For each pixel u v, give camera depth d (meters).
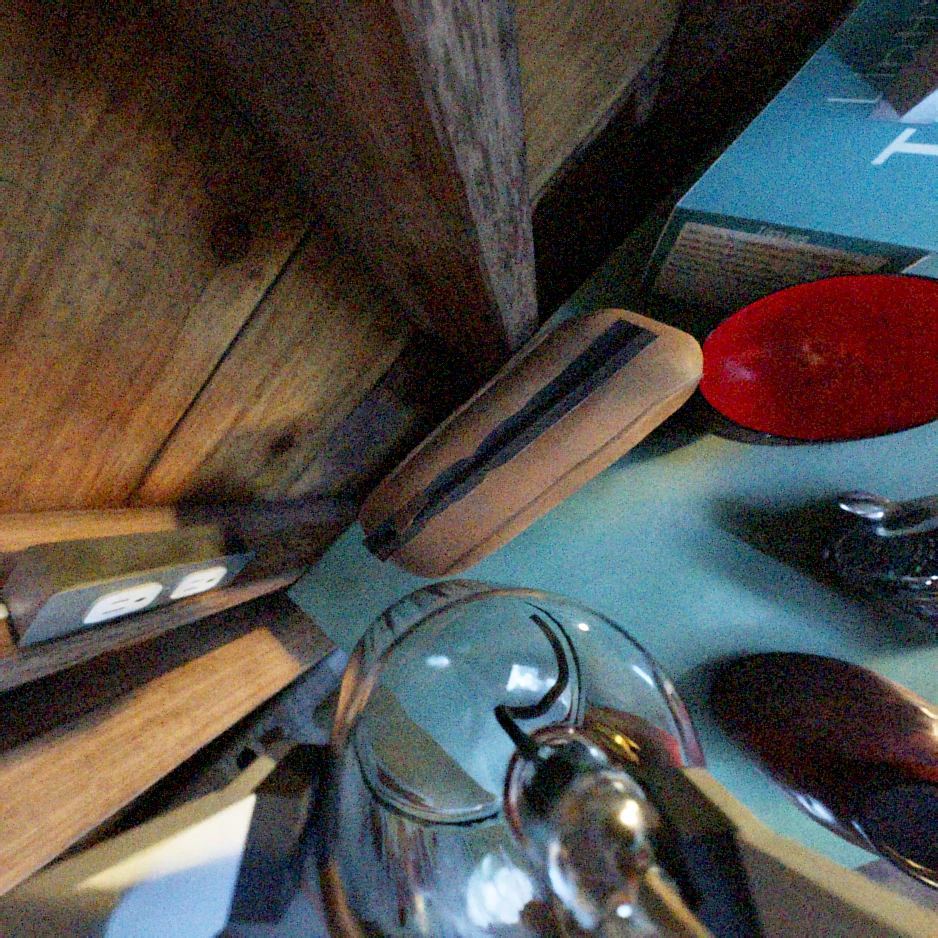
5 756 0.194
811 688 0.159
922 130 0.127
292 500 0.437
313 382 0.304
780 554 0.190
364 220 0.177
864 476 0.179
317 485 0.460
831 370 0.173
